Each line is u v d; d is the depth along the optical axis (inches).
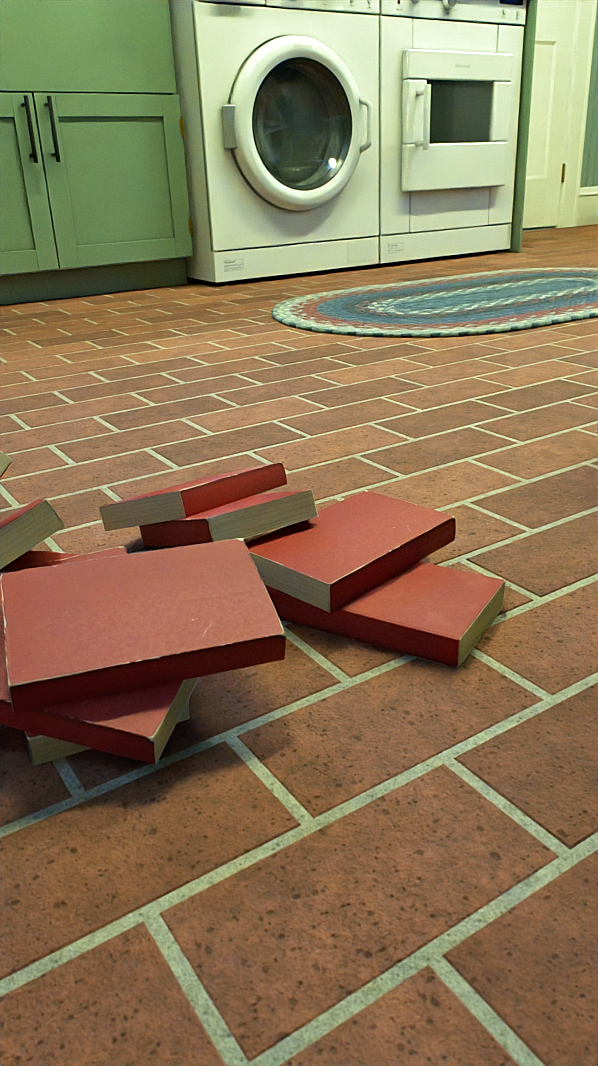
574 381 55.73
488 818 19.14
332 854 18.31
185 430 48.31
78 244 97.61
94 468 42.69
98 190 96.89
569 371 58.16
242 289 102.63
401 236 118.39
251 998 15.21
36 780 20.86
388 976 15.55
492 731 22.08
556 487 38.02
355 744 21.73
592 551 31.72
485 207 125.25
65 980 15.65
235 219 103.26
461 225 123.78
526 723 22.26
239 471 35.09
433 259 126.15
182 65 97.83
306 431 47.25
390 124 111.29
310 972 15.65
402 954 15.94
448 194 120.55
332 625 26.64
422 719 22.61
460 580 27.75
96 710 20.37
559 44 157.31
